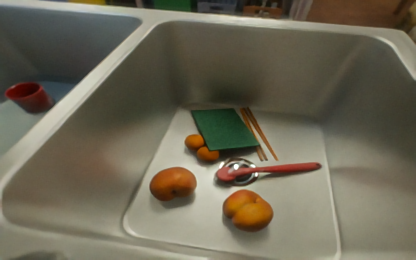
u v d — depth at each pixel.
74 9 0.466
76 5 0.478
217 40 0.478
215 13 2.048
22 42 0.561
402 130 0.328
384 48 0.413
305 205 0.458
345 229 0.406
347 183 0.433
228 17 0.455
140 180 0.480
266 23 0.443
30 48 0.575
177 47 0.501
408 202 0.290
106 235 0.306
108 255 0.159
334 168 0.495
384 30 0.433
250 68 0.530
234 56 0.507
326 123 0.590
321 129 0.604
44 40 0.546
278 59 0.498
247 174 0.503
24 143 0.225
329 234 0.420
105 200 0.359
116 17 0.465
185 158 0.529
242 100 0.633
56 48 0.563
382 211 0.330
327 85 0.541
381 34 0.422
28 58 0.608
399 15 2.727
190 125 0.603
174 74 0.557
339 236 0.416
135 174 0.452
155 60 0.455
